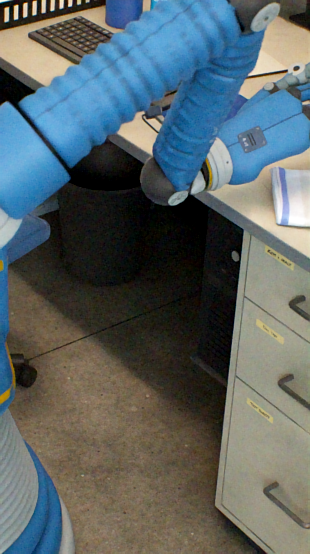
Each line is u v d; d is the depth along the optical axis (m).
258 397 2.148
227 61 1.628
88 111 1.482
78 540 2.367
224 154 1.897
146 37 1.496
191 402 2.742
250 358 2.130
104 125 1.505
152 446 2.610
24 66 2.424
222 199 2.012
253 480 2.243
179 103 1.747
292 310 1.993
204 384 2.799
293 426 2.090
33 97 1.493
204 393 2.771
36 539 2.068
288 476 2.148
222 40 1.530
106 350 2.889
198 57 1.524
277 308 2.023
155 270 3.194
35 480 2.128
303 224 1.938
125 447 2.602
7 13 2.638
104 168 3.179
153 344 2.919
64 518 2.247
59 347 2.894
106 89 1.488
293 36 2.631
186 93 1.718
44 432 2.630
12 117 1.469
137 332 2.957
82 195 2.954
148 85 1.507
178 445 2.617
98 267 3.080
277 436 2.138
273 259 1.991
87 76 1.488
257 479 2.231
